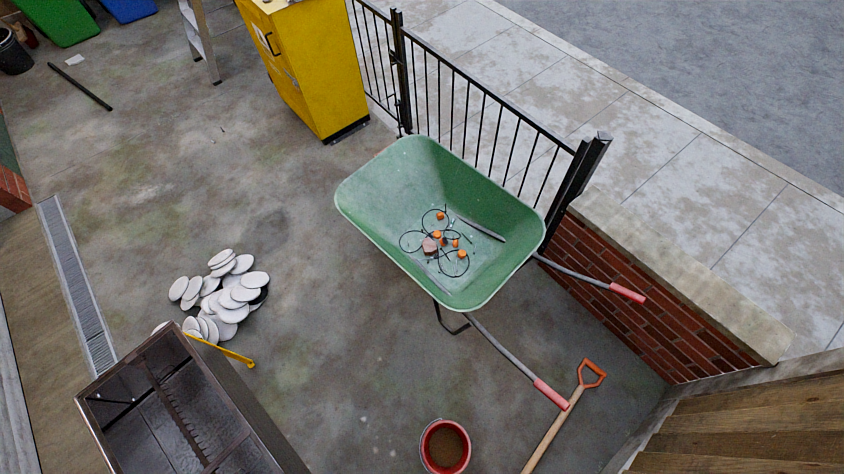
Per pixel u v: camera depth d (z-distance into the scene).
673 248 1.368
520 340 1.849
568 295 1.960
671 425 1.434
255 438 1.081
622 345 1.821
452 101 1.850
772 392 1.093
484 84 1.587
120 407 1.263
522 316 1.910
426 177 1.848
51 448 1.671
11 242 2.237
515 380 1.755
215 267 2.014
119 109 2.816
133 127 2.711
